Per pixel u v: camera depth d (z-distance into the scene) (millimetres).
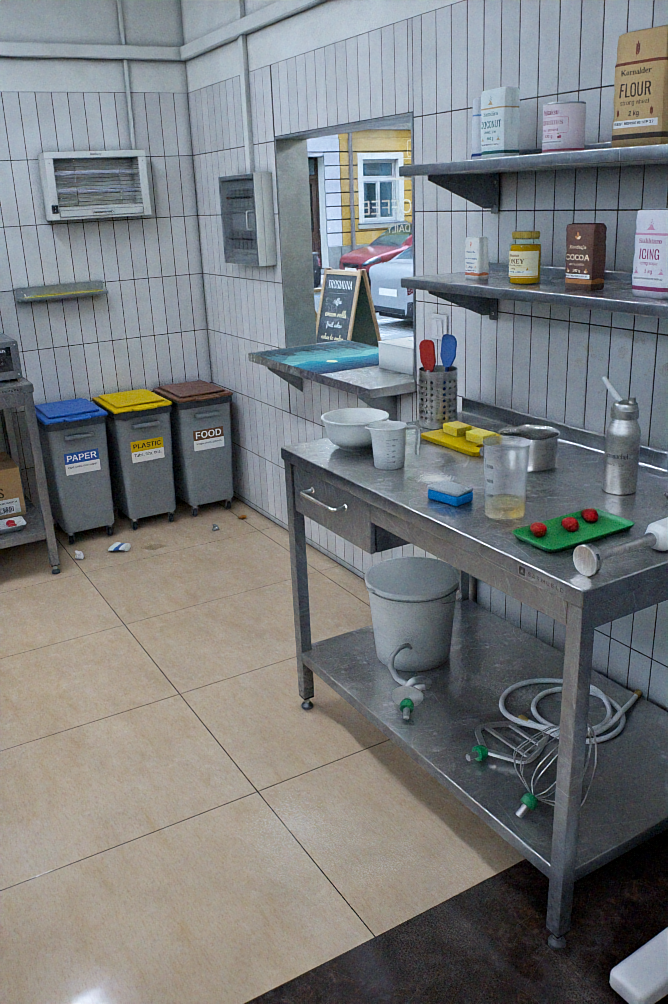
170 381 4736
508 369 2687
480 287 2286
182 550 4194
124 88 4193
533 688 2503
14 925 2013
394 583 2590
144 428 4302
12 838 2301
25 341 4288
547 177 2378
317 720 2781
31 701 2952
